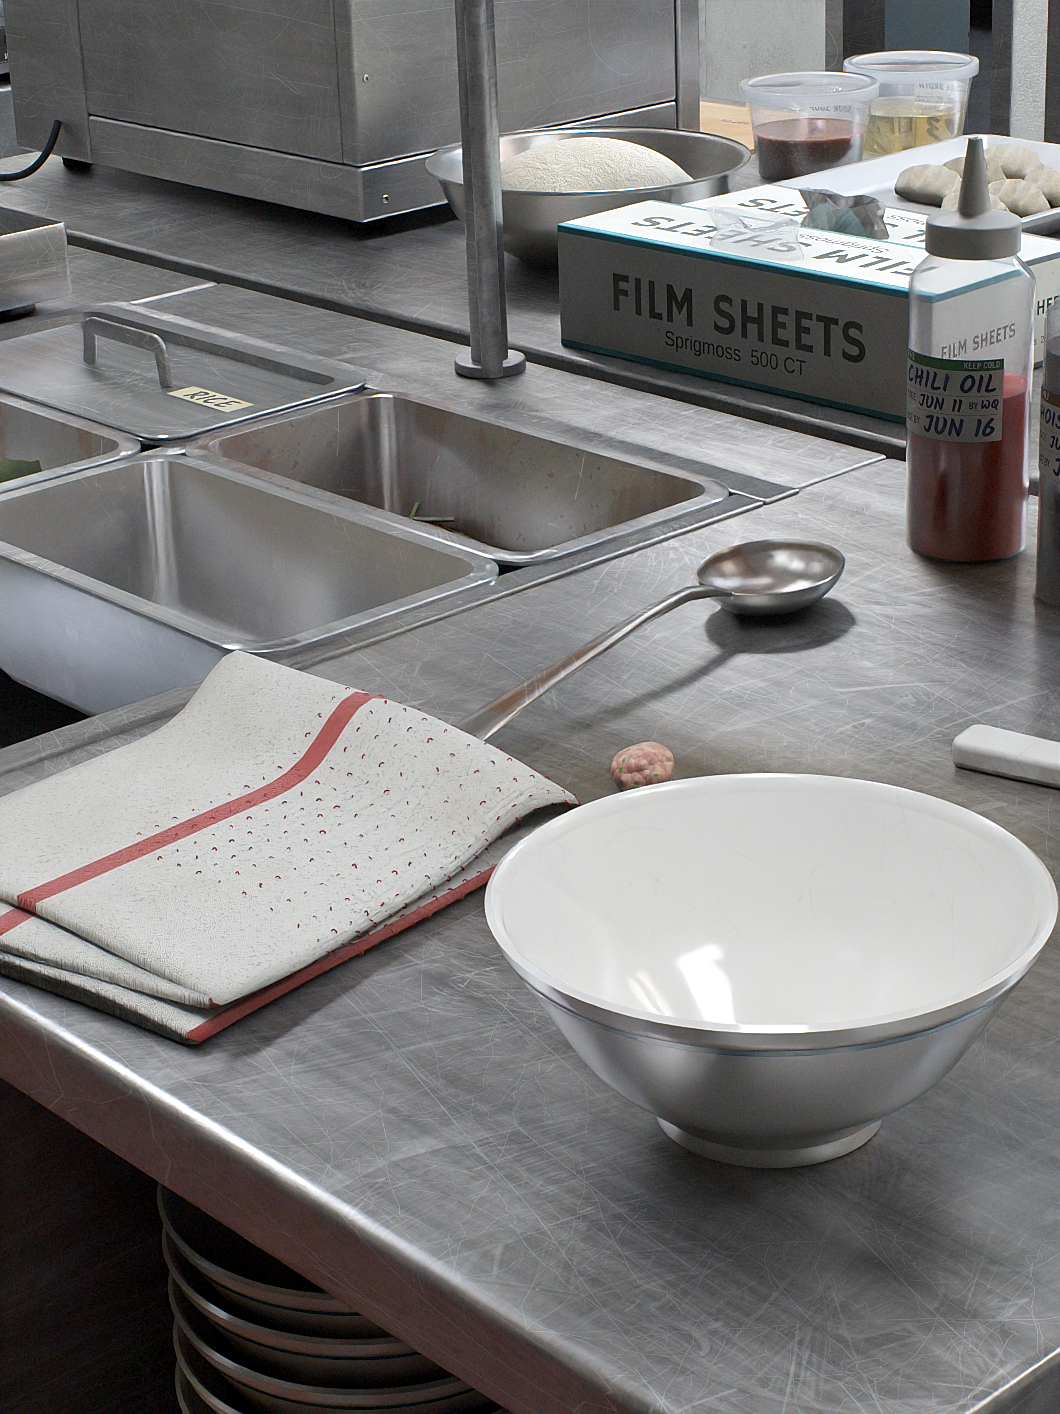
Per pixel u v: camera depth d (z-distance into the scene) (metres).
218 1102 0.972
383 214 2.200
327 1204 0.912
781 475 1.605
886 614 1.391
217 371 1.851
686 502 1.546
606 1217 0.896
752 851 1.005
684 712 1.283
